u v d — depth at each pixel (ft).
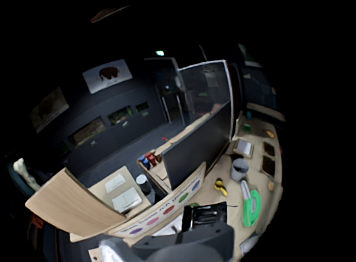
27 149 4.626
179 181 1.405
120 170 2.315
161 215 1.198
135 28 3.331
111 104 7.674
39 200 0.510
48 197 0.570
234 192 1.120
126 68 6.737
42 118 4.891
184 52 7.099
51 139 6.007
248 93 4.047
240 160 1.280
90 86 6.141
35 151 5.271
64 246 2.260
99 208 0.911
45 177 6.448
